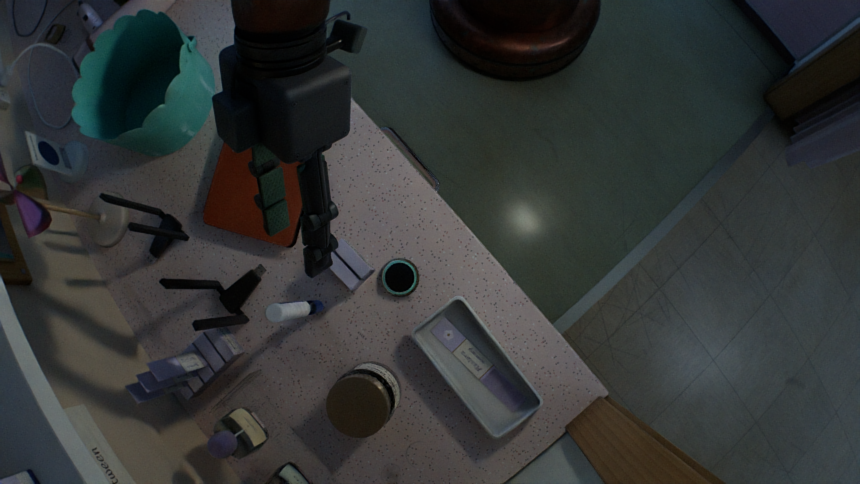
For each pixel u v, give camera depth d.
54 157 0.579
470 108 1.474
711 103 1.434
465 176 1.462
